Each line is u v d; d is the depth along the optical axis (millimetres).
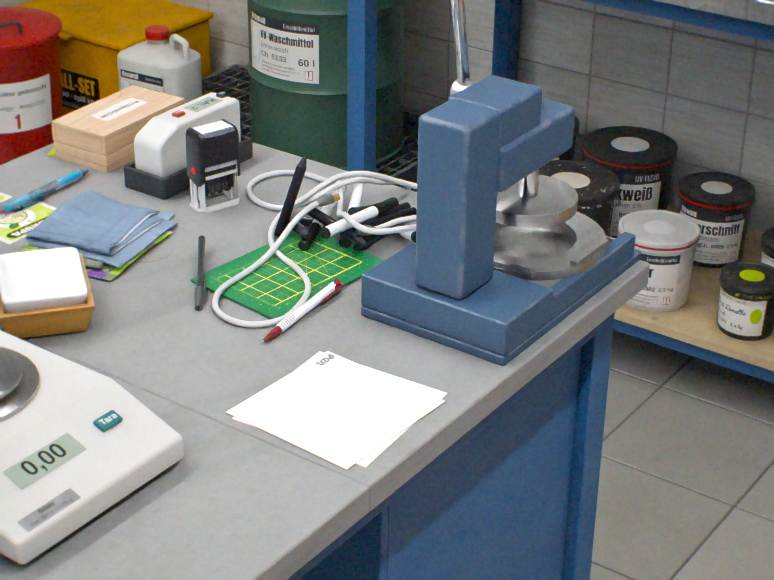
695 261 3312
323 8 3470
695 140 3565
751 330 3020
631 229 3110
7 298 1572
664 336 3101
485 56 3820
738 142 3502
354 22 3175
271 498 1358
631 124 3649
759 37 2666
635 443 3024
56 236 1748
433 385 1528
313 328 1625
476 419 1514
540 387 1723
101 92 4080
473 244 1560
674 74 3532
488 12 3765
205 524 1323
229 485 1374
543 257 1667
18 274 1661
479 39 3811
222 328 1623
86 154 1978
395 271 1634
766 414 3123
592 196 3158
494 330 1548
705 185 3304
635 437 3042
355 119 3273
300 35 3505
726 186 3301
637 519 2805
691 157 3588
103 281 1712
